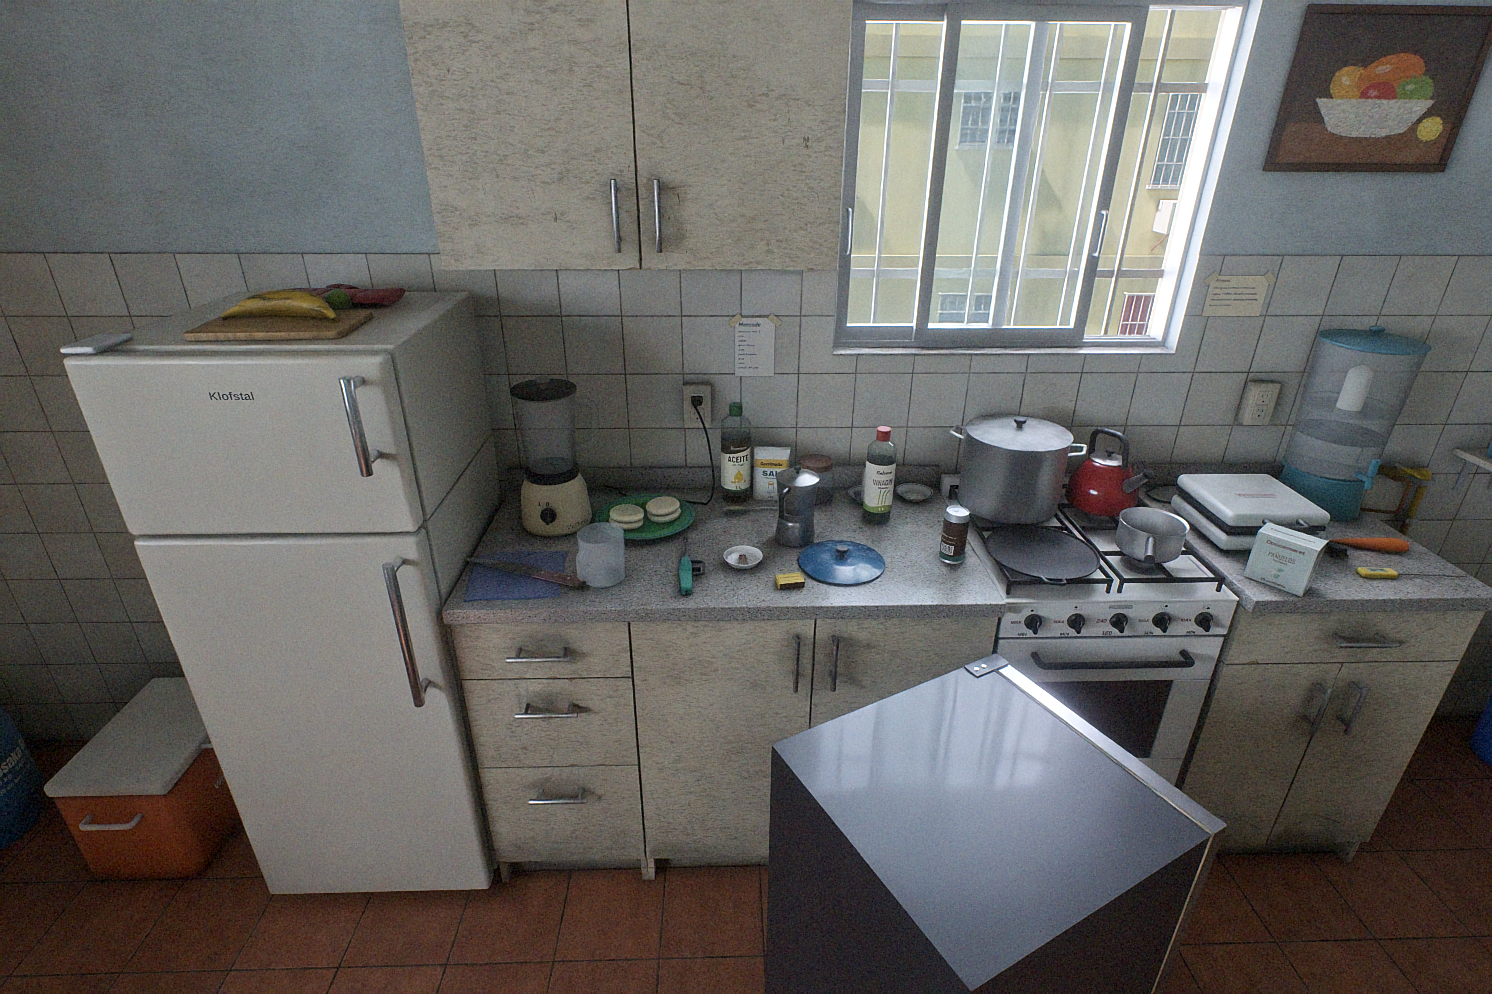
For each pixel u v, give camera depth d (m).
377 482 1.460
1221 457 2.171
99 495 2.112
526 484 1.862
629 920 1.934
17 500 2.110
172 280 1.872
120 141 1.742
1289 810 1.976
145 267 1.857
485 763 1.819
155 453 1.421
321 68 1.692
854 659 1.721
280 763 1.755
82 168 1.763
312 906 1.963
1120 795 1.286
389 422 1.410
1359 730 1.863
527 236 1.573
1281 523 1.790
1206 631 1.694
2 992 1.765
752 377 2.026
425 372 1.559
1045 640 1.727
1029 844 1.197
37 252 1.838
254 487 1.456
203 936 1.889
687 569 1.711
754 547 1.846
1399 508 2.137
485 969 1.820
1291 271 1.950
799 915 1.438
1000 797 1.280
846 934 1.280
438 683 1.671
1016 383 2.056
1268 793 1.947
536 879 2.037
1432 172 1.861
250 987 1.779
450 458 1.699
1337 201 1.883
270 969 1.817
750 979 1.803
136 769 1.934
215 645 1.609
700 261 1.606
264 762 1.752
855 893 1.220
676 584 1.697
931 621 1.682
